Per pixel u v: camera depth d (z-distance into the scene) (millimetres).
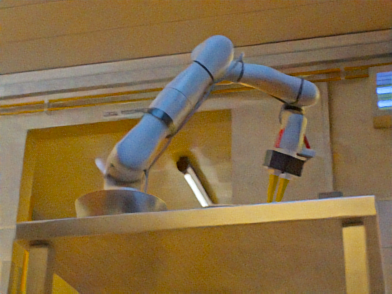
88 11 3584
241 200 3517
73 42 3803
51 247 1625
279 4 3519
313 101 2364
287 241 1586
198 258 1684
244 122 3677
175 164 4978
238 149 3626
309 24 3648
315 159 3520
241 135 3652
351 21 3623
